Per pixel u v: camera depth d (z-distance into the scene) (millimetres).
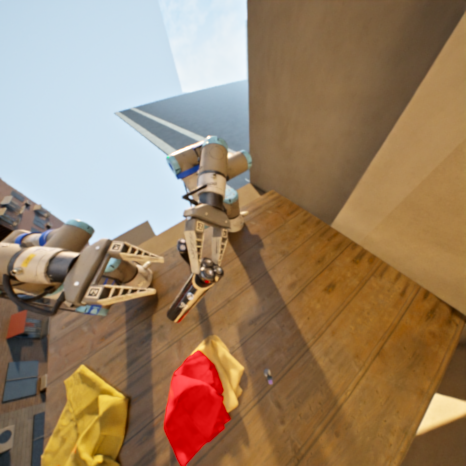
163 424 394
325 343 473
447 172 431
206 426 373
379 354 439
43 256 220
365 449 332
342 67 852
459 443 425
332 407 383
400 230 619
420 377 395
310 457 335
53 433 392
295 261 662
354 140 1016
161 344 517
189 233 274
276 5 912
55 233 326
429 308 494
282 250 702
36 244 348
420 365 410
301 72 1029
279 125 1412
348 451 334
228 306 576
